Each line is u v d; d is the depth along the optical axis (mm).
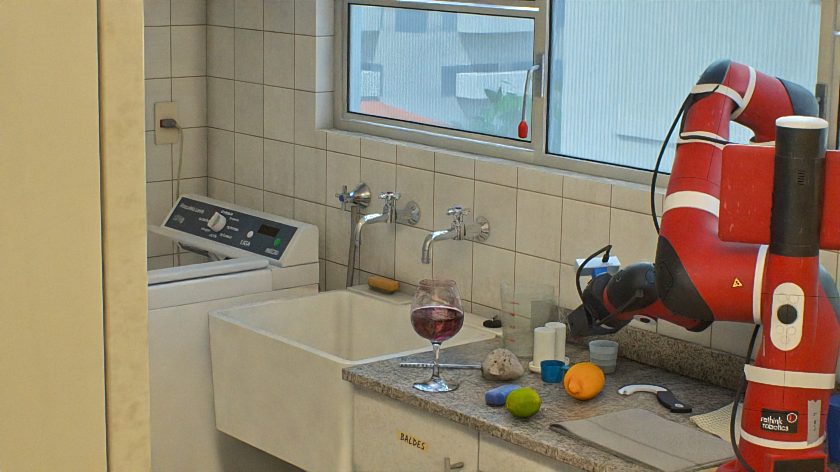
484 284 3842
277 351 3627
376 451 3340
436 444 3181
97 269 573
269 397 3684
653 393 3216
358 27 4240
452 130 3975
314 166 4332
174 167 4687
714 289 2651
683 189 2758
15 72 541
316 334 4071
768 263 2585
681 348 3344
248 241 4279
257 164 4547
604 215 3506
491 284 3822
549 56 3683
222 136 4674
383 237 4130
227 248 4245
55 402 570
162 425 3976
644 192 3407
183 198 4599
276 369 3642
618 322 3055
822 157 2531
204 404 4046
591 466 2808
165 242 4436
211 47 4668
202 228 4453
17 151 546
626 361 3451
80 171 562
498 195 3768
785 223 2541
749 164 2596
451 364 3391
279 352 3622
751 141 2975
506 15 3781
